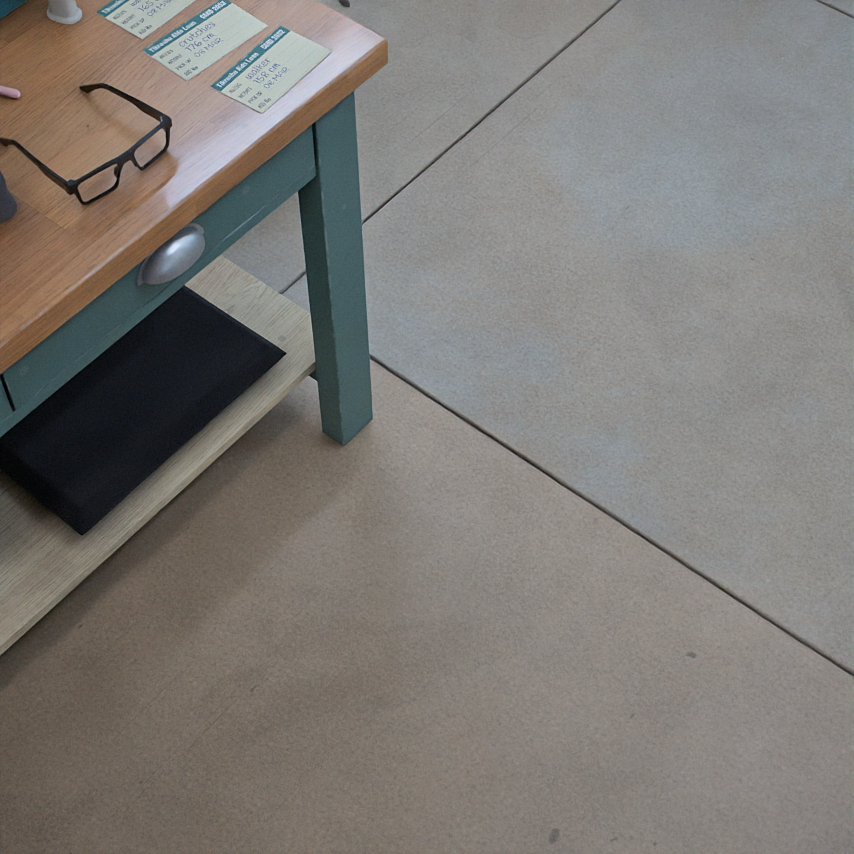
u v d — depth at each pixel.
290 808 2.045
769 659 2.167
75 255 1.623
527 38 2.931
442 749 2.092
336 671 2.161
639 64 2.887
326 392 2.299
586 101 2.829
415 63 2.892
